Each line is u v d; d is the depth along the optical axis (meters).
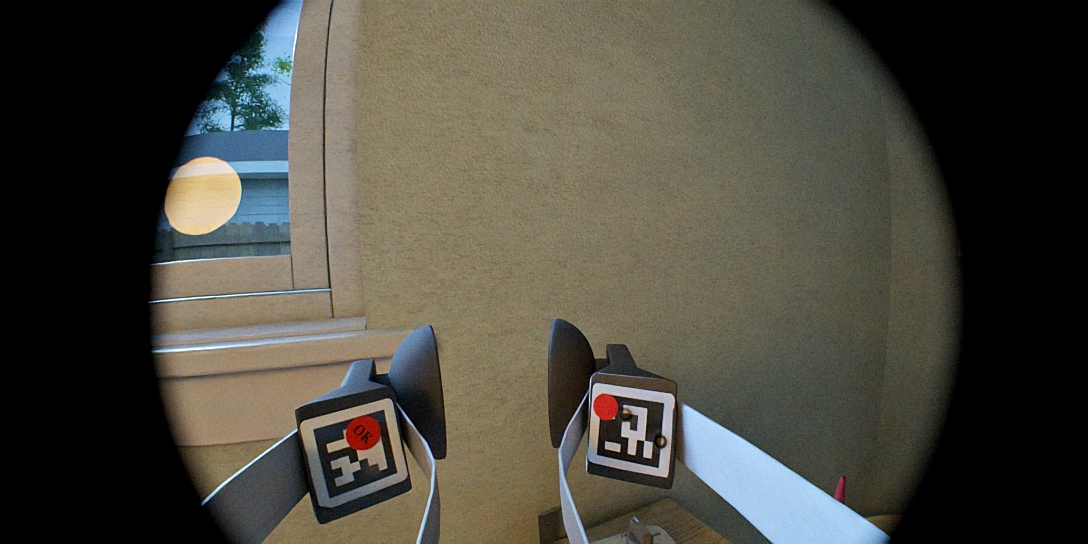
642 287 0.463
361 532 0.330
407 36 0.316
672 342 0.493
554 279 0.406
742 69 0.526
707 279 0.515
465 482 0.376
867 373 0.810
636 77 0.436
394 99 0.318
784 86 0.579
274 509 0.052
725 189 0.520
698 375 0.521
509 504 0.401
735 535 0.607
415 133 0.329
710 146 0.501
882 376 0.865
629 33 0.427
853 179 0.712
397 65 0.315
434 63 0.330
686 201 0.486
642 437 0.075
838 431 0.760
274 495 0.053
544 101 0.384
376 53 0.306
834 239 0.680
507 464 0.397
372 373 0.091
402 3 0.310
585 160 0.412
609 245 0.435
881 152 0.790
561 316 0.413
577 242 0.415
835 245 0.683
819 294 0.664
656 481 0.073
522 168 0.379
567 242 0.410
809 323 0.653
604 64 0.414
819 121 0.637
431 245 0.344
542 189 0.391
